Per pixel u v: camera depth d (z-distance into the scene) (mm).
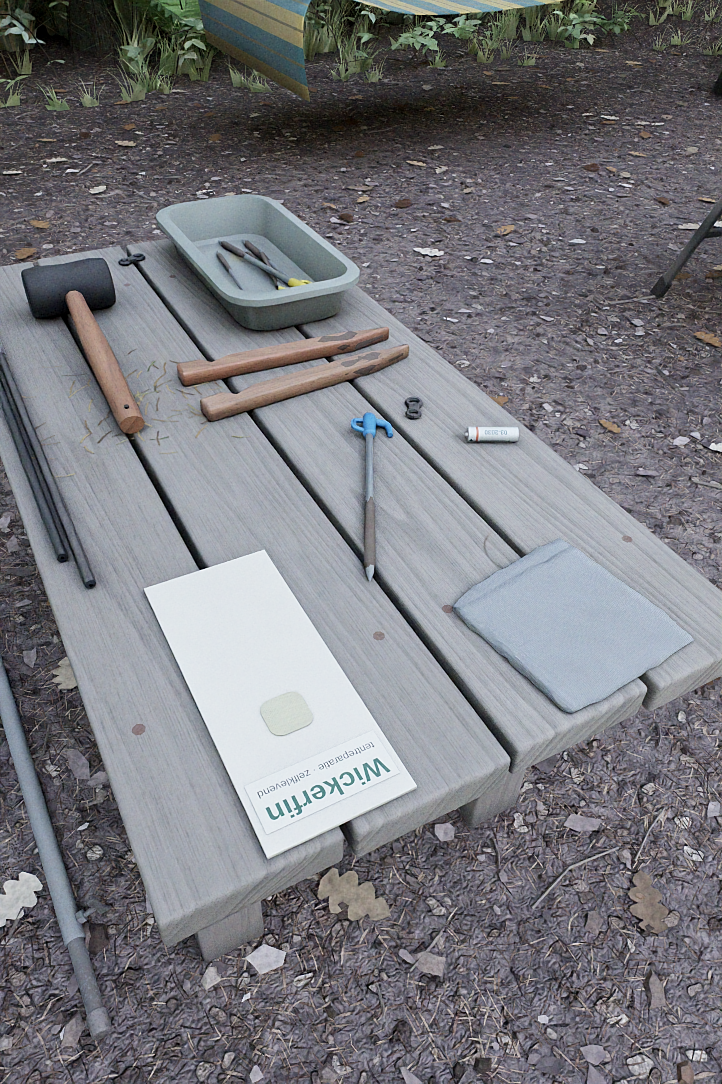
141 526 668
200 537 659
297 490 708
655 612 598
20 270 1036
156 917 432
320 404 814
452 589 621
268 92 3567
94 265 919
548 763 1033
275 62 2422
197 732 518
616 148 3057
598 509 698
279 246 1083
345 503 696
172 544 652
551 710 537
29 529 661
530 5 2473
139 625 586
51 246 2233
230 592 607
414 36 3881
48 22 4326
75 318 875
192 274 1039
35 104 3312
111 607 598
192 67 3686
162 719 525
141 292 996
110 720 523
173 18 3651
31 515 674
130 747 509
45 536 655
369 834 475
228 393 794
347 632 585
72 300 898
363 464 739
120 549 646
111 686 544
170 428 775
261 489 708
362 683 551
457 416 803
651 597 619
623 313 2013
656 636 581
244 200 1102
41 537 654
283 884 468
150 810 477
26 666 1129
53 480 695
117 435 765
